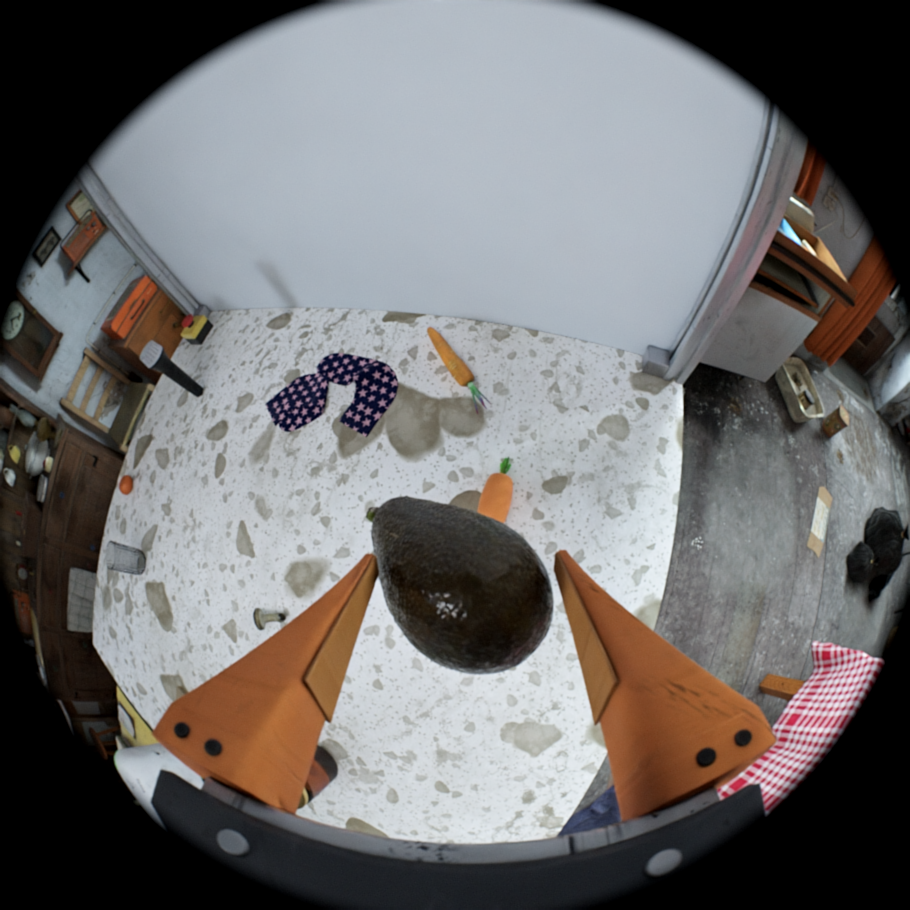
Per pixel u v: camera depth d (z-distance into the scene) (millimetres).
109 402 1333
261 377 629
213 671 424
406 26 114
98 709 863
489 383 543
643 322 456
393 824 299
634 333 486
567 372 532
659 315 428
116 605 491
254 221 438
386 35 126
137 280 1103
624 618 80
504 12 86
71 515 887
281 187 364
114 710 914
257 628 420
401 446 525
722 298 314
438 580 112
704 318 351
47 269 480
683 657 59
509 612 106
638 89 139
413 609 113
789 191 123
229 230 460
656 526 428
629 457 469
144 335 1210
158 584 497
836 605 807
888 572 559
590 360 535
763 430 1240
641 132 190
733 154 150
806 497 1075
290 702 56
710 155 170
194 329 681
